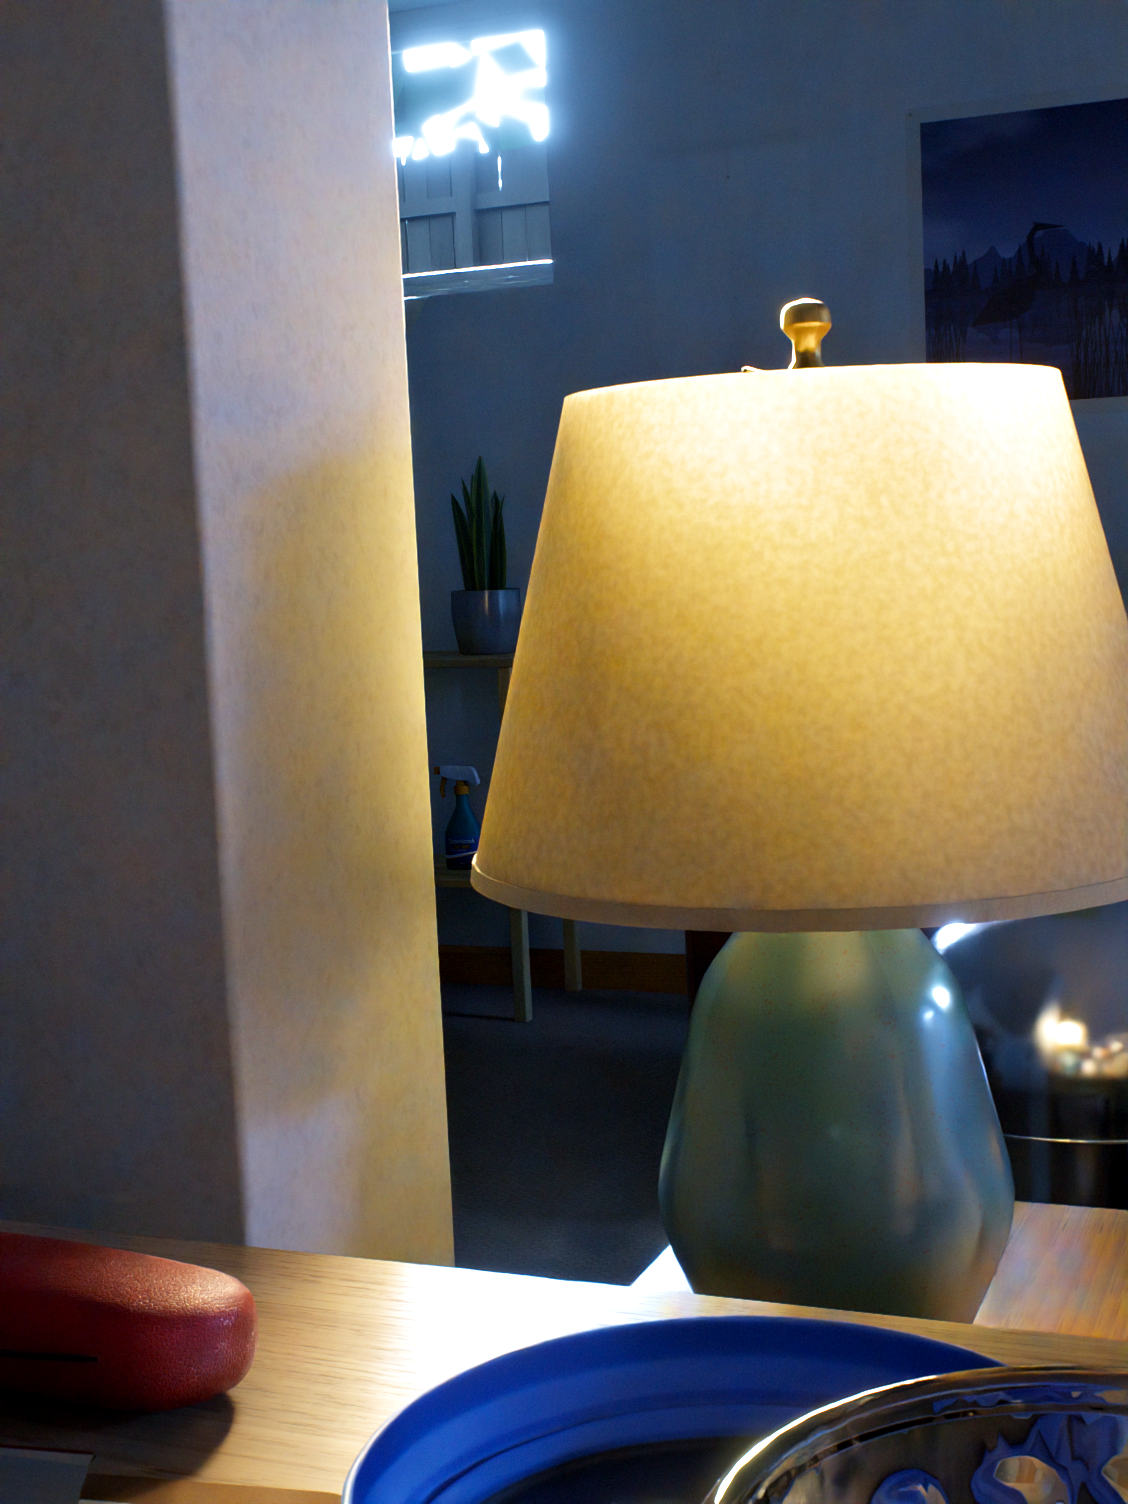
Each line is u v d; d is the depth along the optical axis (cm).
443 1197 93.8
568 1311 65.3
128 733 77.3
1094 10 381.1
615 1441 54.2
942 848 73.3
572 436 82.3
